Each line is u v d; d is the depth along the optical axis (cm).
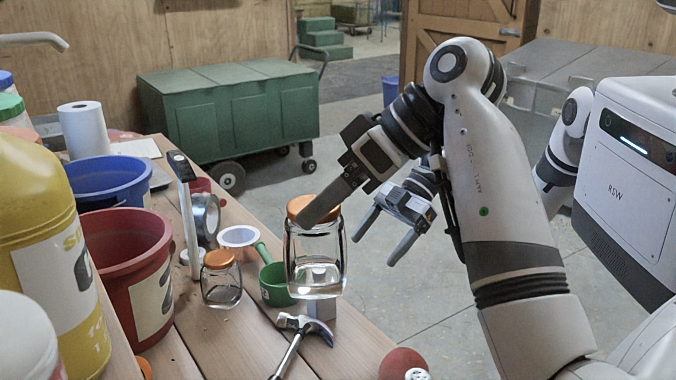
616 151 72.7
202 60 373.8
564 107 91.4
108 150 150.2
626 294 253.9
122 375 48.0
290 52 409.4
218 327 98.9
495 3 387.6
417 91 48.8
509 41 386.0
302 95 354.0
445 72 46.7
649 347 40.1
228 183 346.6
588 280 264.6
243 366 89.6
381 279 266.2
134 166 125.9
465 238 43.2
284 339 95.7
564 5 362.1
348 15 992.6
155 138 197.5
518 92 327.9
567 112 90.2
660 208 63.6
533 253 39.6
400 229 313.2
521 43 380.6
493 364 211.8
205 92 315.0
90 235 100.0
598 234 78.3
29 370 25.6
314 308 98.3
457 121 45.2
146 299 89.1
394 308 244.8
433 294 254.5
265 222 322.3
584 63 321.4
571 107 89.0
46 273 40.4
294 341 92.0
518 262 39.4
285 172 394.0
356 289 258.5
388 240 301.6
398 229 313.3
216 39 374.2
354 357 91.4
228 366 89.7
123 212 100.7
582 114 86.7
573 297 39.1
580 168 83.7
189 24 359.8
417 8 452.5
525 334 37.8
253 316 101.7
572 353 36.6
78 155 144.9
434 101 49.3
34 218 38.5
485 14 399.6
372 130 48.2
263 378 87.1
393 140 50.4
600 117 77.0
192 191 142.4
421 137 49.5
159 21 348.0
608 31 341.4
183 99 308.8
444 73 46.8
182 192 103.4
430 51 453.3
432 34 449.0
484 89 46.8
